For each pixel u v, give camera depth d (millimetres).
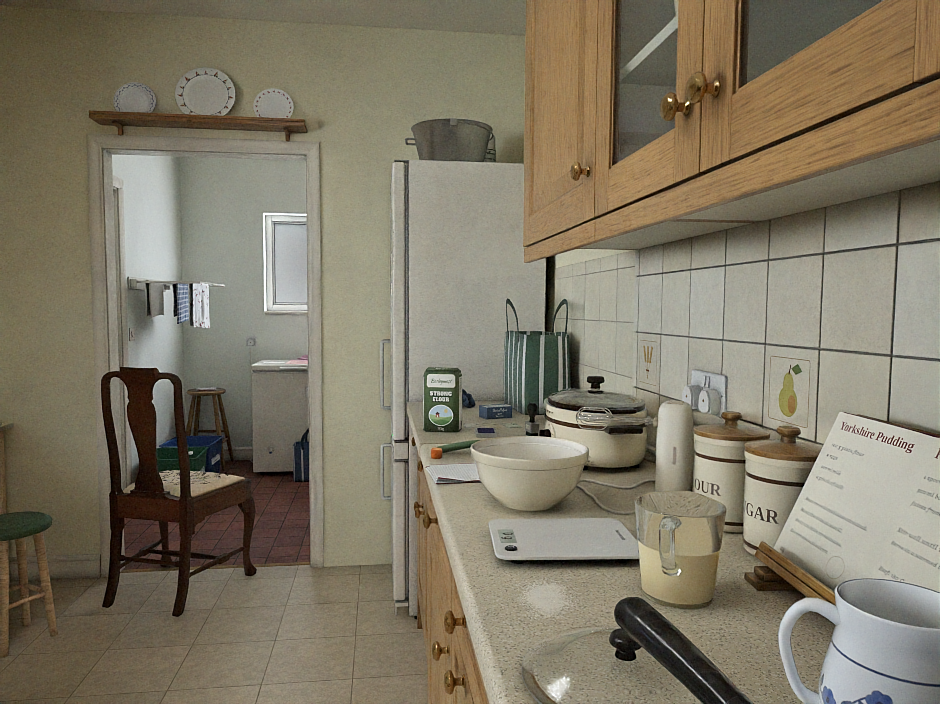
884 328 932
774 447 973
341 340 3234
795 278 1131
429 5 2925
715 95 764
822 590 763
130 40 3020
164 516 2820
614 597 851
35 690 2225
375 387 3270
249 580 3130
